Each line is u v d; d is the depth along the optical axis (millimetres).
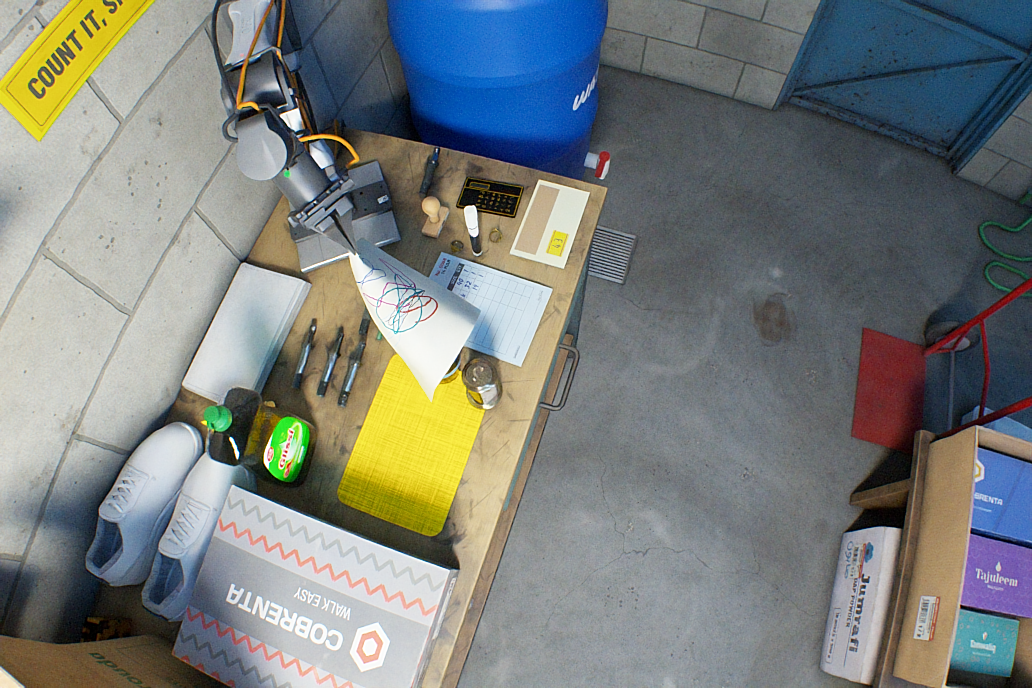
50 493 681
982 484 1146
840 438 1745
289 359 959
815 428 1760
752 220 2061
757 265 1988
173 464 822
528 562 1625
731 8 1903
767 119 2255
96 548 744
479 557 836
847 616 1420
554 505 1689
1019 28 1544
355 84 1228
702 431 1767
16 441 608
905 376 1812
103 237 691
